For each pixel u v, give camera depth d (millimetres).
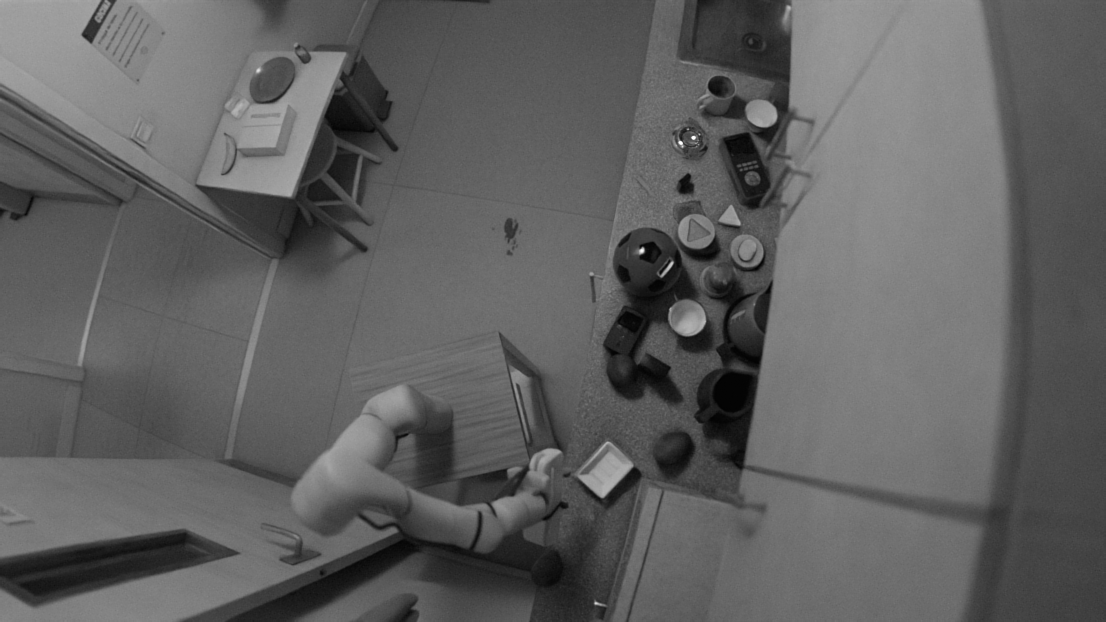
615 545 1386
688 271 1510
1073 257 286
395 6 2863
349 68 2321
